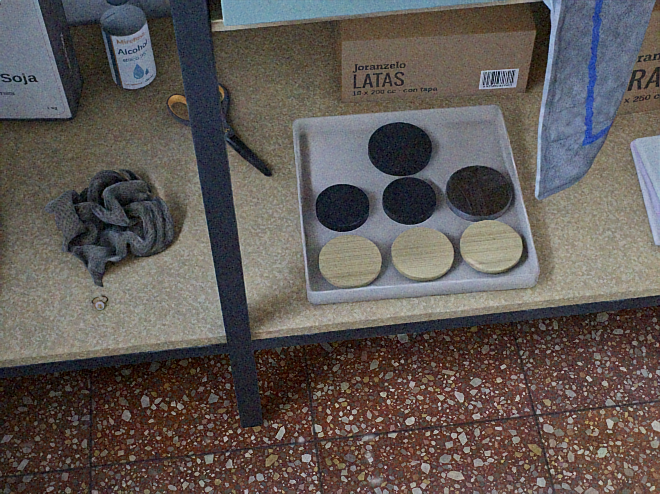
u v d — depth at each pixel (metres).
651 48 1.450
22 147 1.528
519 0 0.967
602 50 0.870
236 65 1.615
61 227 1.378
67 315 1.367
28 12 1.387
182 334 1.349
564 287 1.383
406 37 1.475
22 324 1.360
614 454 1.510
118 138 1.535
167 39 1.649
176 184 1.486
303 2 0.922
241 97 1.578
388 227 1.437
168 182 1.488
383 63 1.509
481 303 1.370
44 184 1.489
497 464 1.504
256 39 1.647
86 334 1.350
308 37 1.648
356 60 1.501
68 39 1.512
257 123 1.549
